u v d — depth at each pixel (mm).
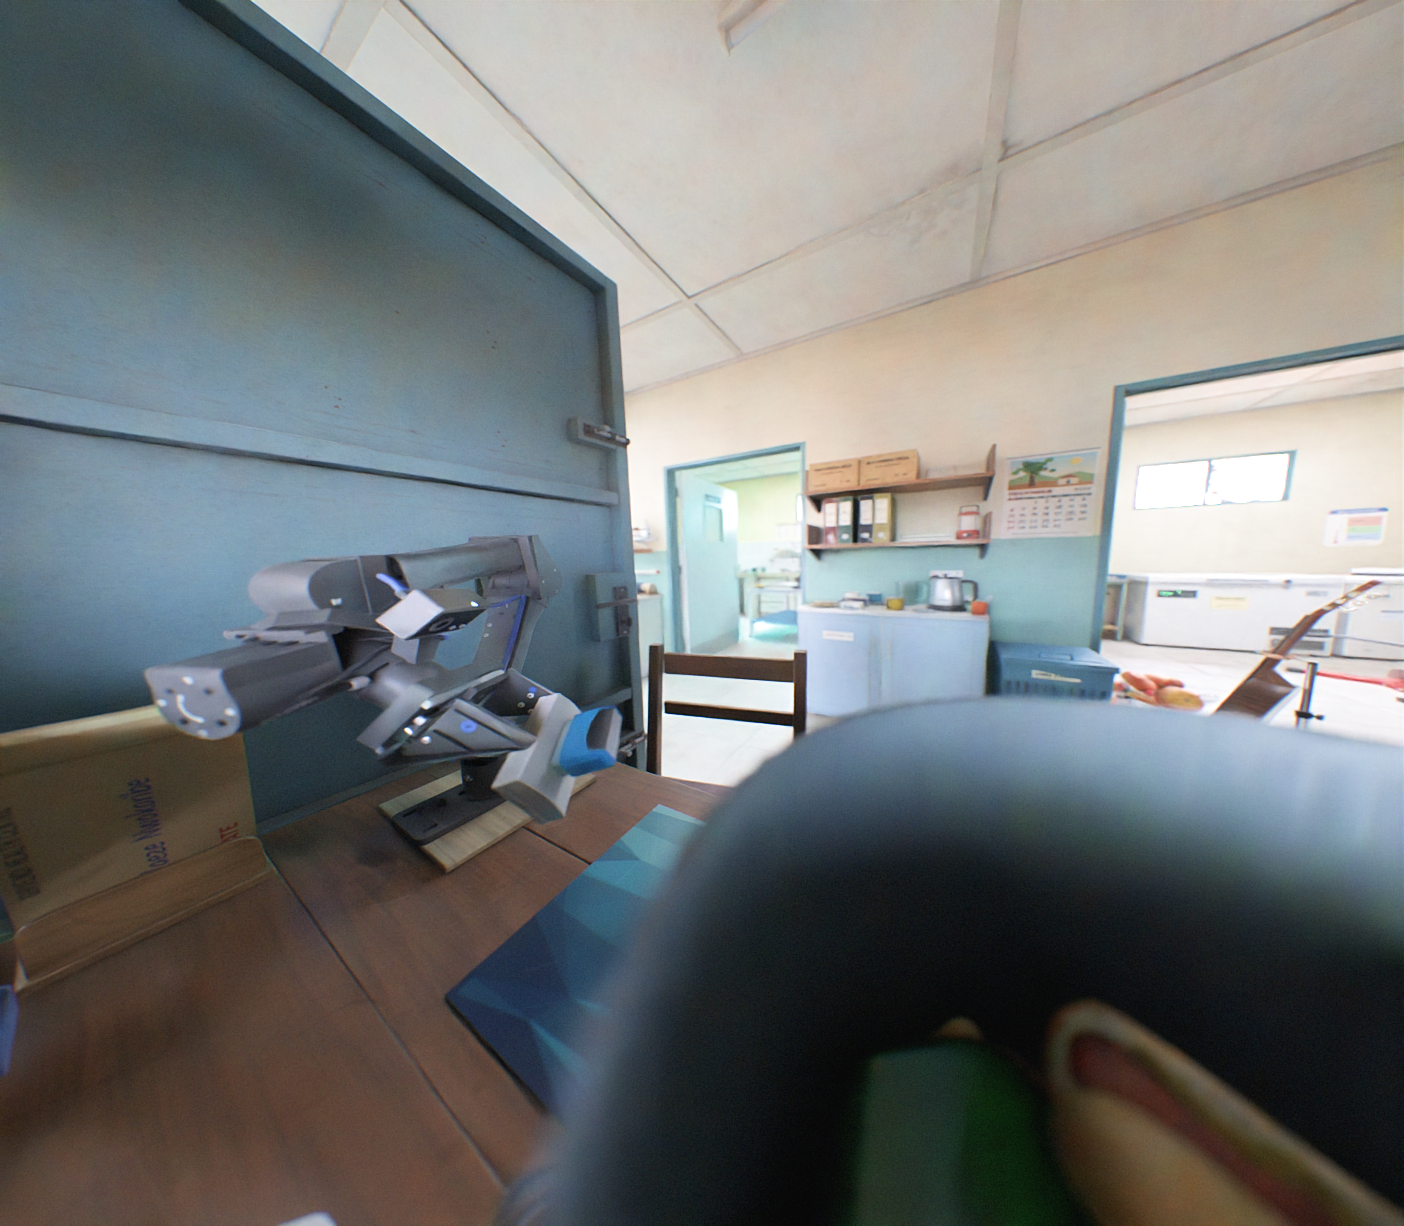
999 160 1236
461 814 426
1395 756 111
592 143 1166
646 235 1499
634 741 1021
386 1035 238
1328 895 121
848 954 142
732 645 3832
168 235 432
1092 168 1271
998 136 1160
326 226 535
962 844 156
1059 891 155
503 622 499
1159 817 141
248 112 475
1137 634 3551
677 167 1242
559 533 863
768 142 1172
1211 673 2676
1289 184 1317
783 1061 116
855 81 1026
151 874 308
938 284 1801
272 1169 186
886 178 1291
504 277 738
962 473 1743
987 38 946
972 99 1072
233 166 467
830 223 1461
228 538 477
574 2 871
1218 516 3651
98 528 405
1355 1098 120
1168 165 1265
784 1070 117
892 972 155
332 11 878
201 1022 247
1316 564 3402
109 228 403
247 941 300
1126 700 2219
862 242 1552
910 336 1945
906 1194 97
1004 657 1598
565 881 351
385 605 328
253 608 496
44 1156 191
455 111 1076
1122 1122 95
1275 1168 91
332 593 288
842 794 134
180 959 287
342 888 348
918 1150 104
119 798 285
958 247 1586
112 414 391
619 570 993
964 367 1851
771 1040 110
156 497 433
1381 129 1169
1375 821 114
